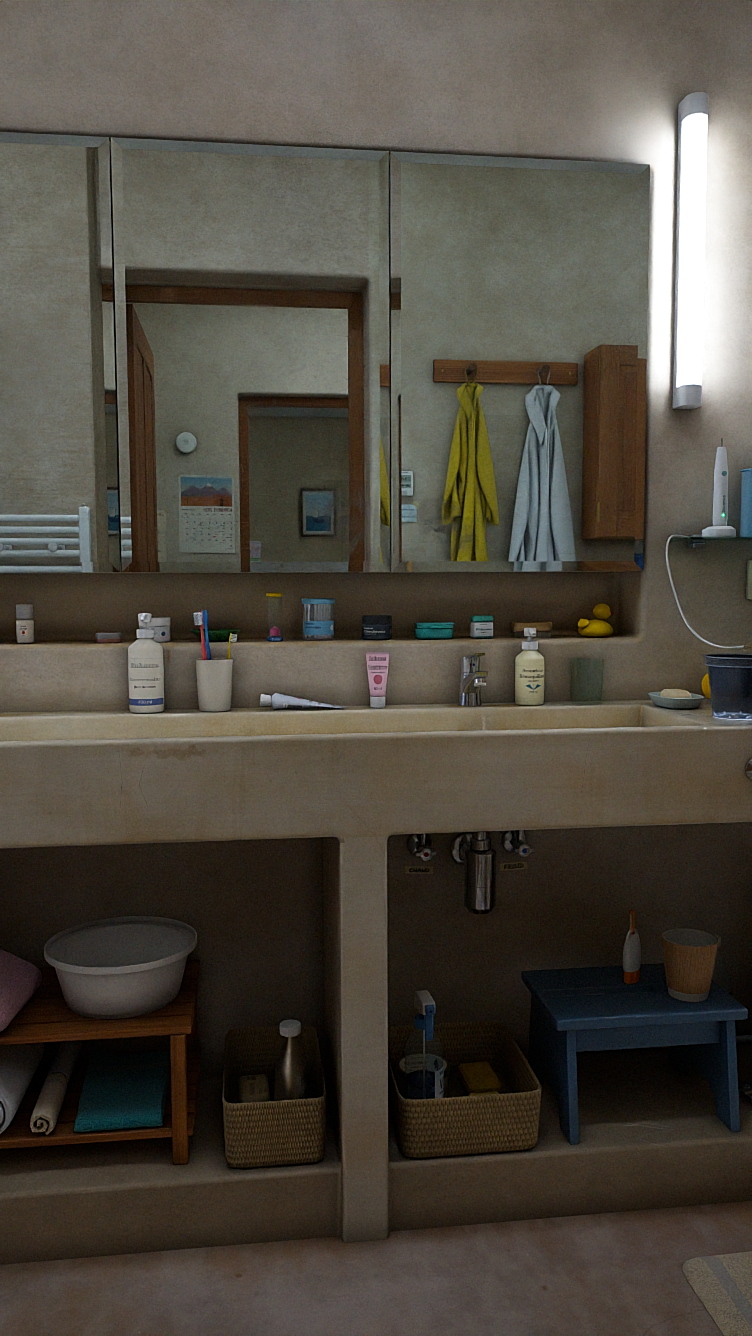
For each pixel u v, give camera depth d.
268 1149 1.728
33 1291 1.607
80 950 1.912
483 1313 1.555
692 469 2.102
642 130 2.031
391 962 2.107
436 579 2.195
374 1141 1.714
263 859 2.055
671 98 2.033
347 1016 1.690
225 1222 1.713
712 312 2.080
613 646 2.112
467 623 2.211
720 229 2.068
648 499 2.097
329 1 1.935
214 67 1.918
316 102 1.947
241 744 1.630
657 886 2.168
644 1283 1.620
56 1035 1.702
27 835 1.599
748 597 2.132
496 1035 2.050
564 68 2.001
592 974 2.015
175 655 1.999
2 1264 1.671
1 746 1.584
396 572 2.176
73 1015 1.774
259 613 2.152
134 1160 1.760
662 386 2.080
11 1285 1.621
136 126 1.909
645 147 2.035
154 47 1.902
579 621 2.134
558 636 2.191
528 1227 1.762
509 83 1.990
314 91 1.945
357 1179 1.716
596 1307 1.567
